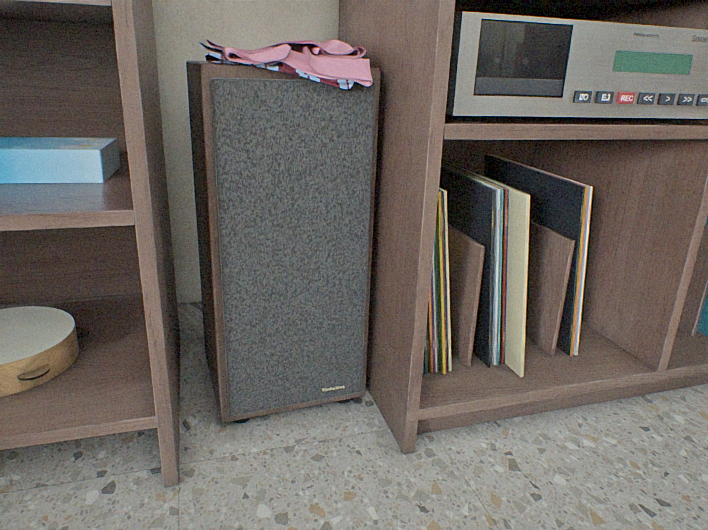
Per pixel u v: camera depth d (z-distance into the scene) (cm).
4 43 87.1
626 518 72.9
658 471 81.8
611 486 78.5
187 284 111.9
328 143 76.4
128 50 55.9
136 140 59.0
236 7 97.2
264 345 83.4
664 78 73.9
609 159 101.5
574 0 91.2
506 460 82.9
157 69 95.3
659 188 91.0
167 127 100.6
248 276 78.7
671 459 84.5
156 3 93.3
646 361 96.1
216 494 74.3
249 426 88.3
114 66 92.8
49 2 52.6
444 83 65.0
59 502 71.9
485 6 106.1
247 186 74.3
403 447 82.9
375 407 94.5
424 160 68.5
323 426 89.0
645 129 75.8
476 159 119.4
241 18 98.0
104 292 105.3
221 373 83.7
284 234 78.5
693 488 78.7
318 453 82.9
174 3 94.1
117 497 73.1
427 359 89.8
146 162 60.1
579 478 79.8
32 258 99.3
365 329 90.7
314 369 88.2
